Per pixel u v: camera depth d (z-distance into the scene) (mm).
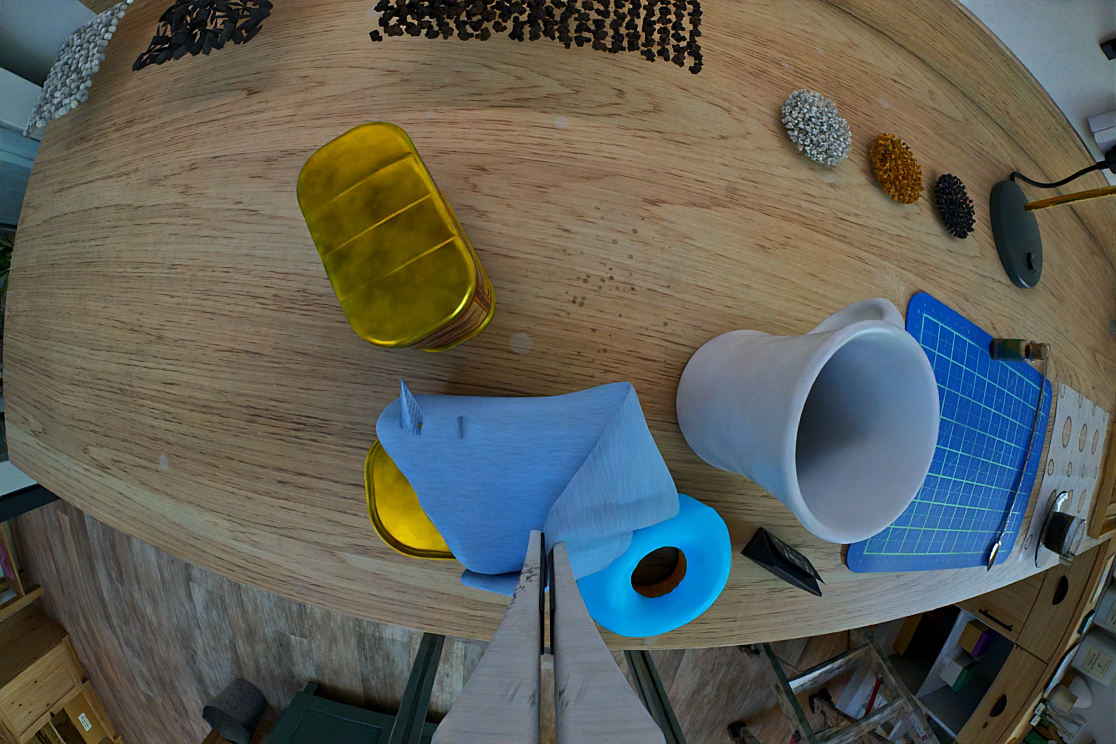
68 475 209
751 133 231
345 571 241
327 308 223
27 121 164
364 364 228
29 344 189
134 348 209
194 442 222
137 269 203
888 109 236
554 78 217
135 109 181
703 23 218
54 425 203
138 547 1093
